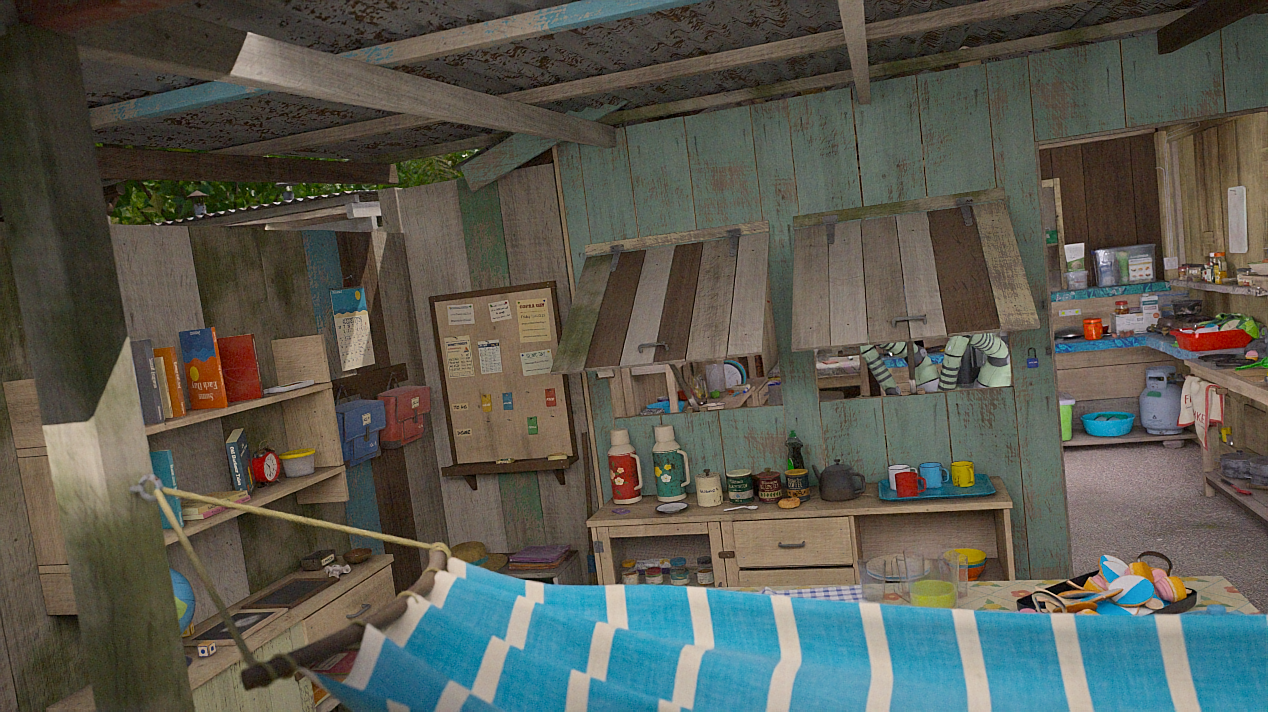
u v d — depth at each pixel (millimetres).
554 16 1990
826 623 1312
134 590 1290
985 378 4464
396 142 4000
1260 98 3343
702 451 4090
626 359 3473
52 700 2387
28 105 1210
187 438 2924
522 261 4211
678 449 4003
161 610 1332
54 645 2407
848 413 3892
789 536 3622
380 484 3970
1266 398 4342
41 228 1229
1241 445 5951
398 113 3238
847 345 3216
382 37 2111
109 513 1263
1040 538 3743
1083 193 7341
